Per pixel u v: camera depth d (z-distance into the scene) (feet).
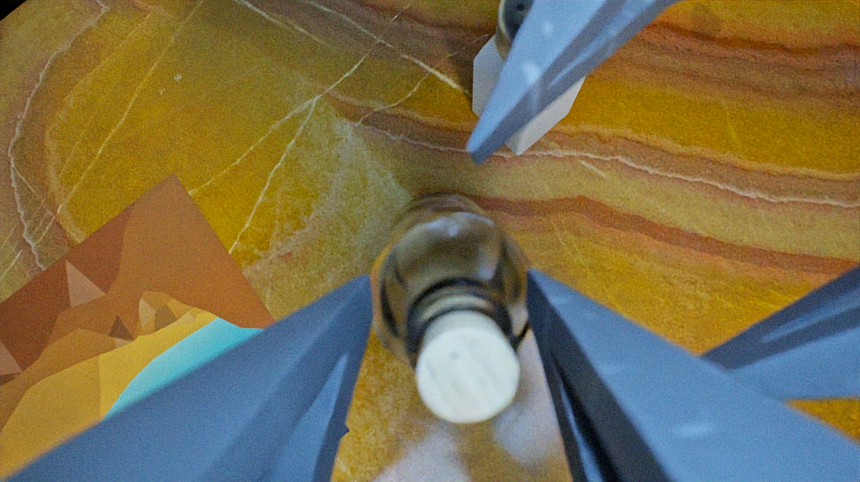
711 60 0.941
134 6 1.114
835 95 0.902
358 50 1.029
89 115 1.067
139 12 1.109
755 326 0.261
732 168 0.895
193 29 1.084
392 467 0.853
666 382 0.170
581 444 0.224
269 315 0.931
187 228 0.986
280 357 0.209
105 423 0.167
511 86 0.252
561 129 0.946
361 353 0.301
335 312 0.255
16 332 0.980
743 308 0.845
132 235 0.996
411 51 1.015
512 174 0.938
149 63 1.078
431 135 0.972
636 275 0.875
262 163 0.999
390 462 0.856
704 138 0.912
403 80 1.003
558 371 0.251
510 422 0.848
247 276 0.953
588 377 0.196
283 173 0.990
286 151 0.999
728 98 0.923
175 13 1.098
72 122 1.069
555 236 0.905
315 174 0.982
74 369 0.951
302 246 0.954
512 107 0.255
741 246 0.866
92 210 1.019
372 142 0.983
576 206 0.912
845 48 0.918
